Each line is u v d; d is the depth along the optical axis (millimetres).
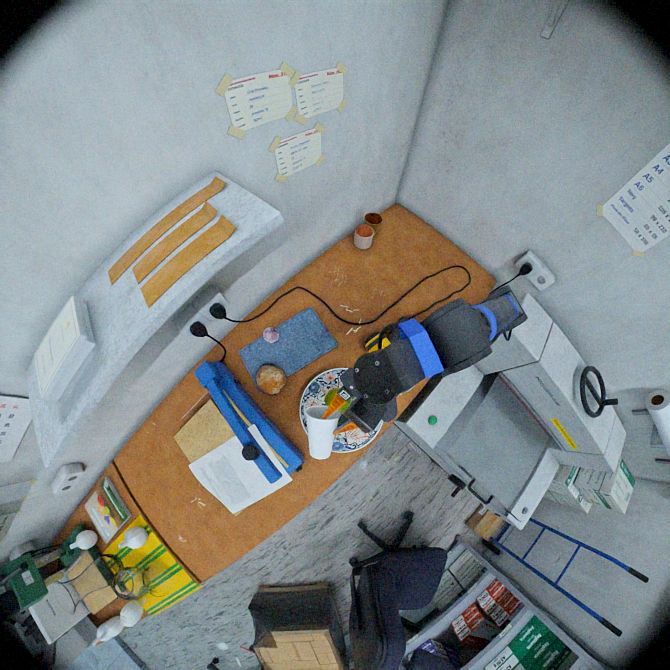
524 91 263
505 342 516
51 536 369
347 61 265
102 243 242
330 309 794
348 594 1078
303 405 652
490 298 379
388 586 593
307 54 217
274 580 1106
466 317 201
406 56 302
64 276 208
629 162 182
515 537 1055
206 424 596
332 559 1192
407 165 784
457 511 1300
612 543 419
